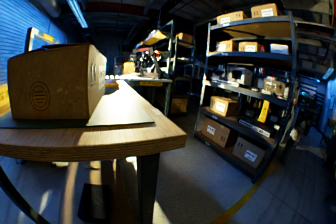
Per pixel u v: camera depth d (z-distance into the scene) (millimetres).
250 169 1016
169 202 793
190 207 744
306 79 3313
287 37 737
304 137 1841
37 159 104
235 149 1291
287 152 1059
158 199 816
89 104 212
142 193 244
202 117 2939
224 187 928
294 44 482
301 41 1885
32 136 115
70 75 174
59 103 179
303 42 1811
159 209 721
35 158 102
